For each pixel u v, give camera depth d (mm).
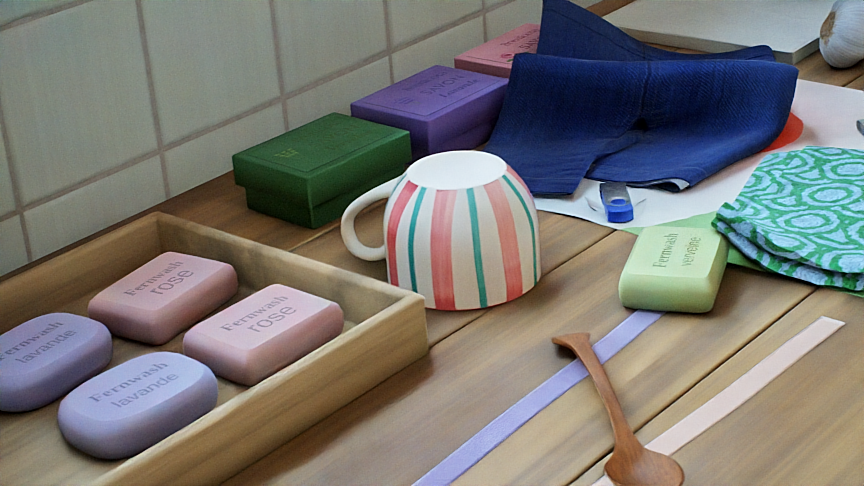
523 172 1191
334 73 1353
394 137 1180
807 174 1131
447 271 1004
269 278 1030
